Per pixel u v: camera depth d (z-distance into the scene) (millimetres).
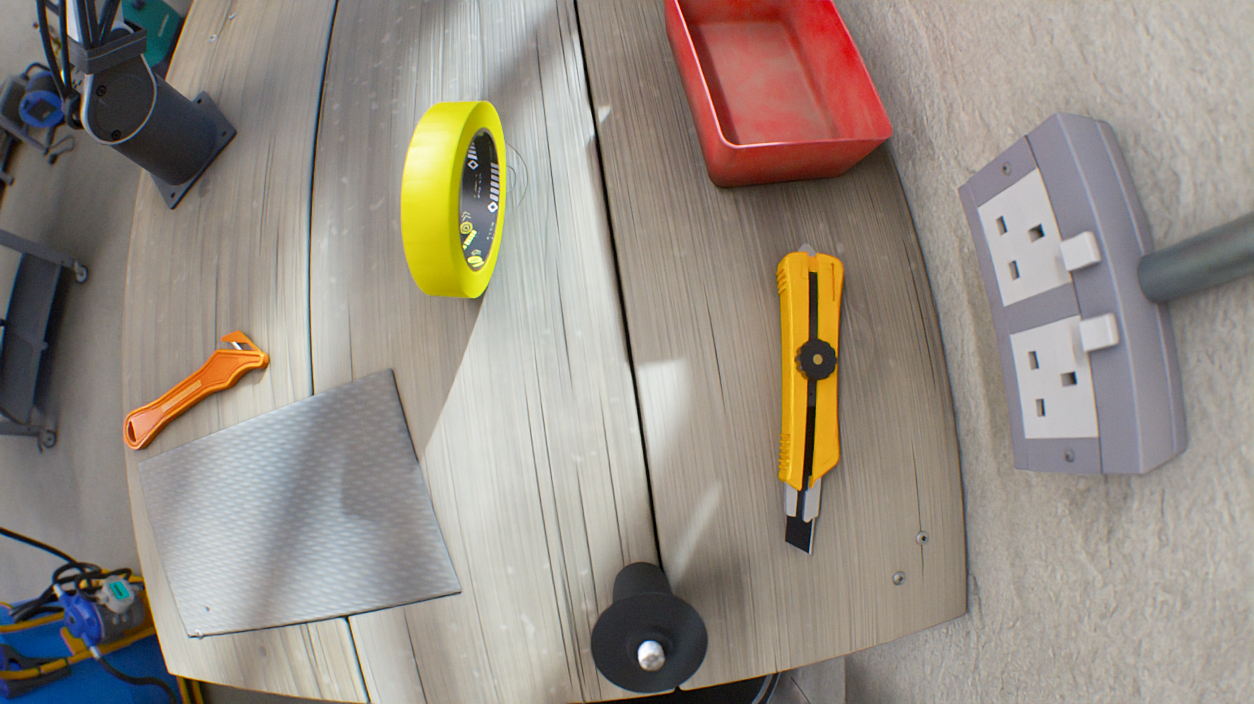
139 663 897
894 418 326
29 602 612
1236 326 103
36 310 1140
